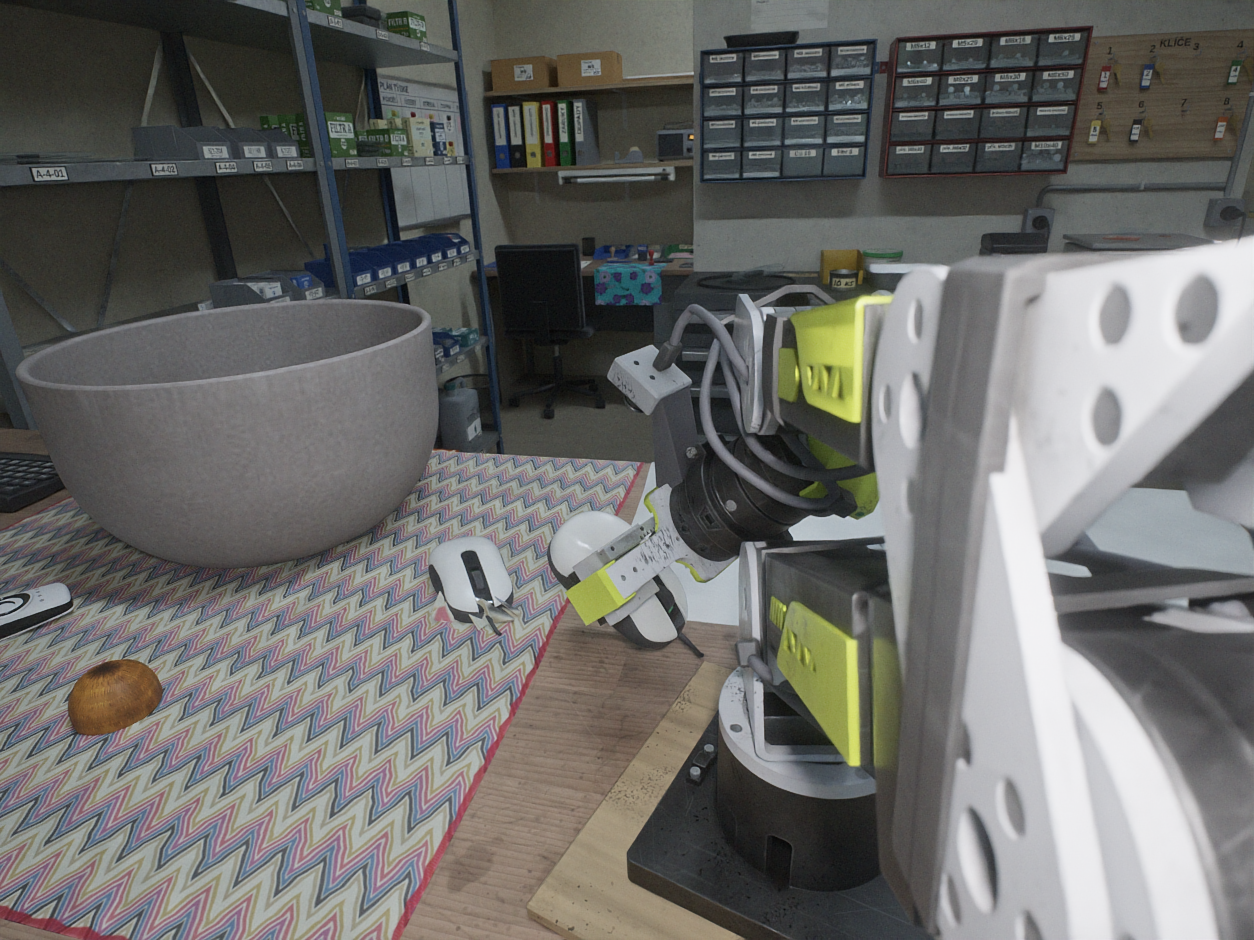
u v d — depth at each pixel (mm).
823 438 180
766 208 2206
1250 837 67
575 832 401
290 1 1780
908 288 115
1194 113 1860
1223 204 1904
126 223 1830
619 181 3830
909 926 320
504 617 579
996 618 87
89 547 733
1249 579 127
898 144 2049
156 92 1891
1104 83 1863
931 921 106
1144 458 71
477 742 466
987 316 86
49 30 1605
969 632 93
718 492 386
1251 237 3030
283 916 360
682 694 488
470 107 3709
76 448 568
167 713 501
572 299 3579
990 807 89
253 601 629
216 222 2090
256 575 670
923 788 108
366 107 2821
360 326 855
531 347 4551
